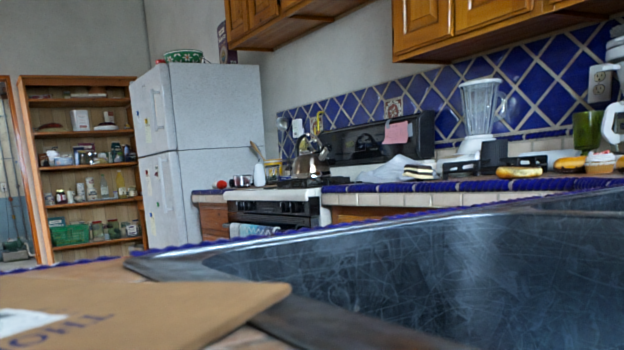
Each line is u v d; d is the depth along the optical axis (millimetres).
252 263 451
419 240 540
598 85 1650
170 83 3135
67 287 319
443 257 557
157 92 3131
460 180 1542
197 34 4230
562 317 511
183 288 272
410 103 2359
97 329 216
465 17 1673
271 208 2258
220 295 246
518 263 543
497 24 1603
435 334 562
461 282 565
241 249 443
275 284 252
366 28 2534
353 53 2646
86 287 312
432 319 558
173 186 3236
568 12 1508
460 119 2141
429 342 176
